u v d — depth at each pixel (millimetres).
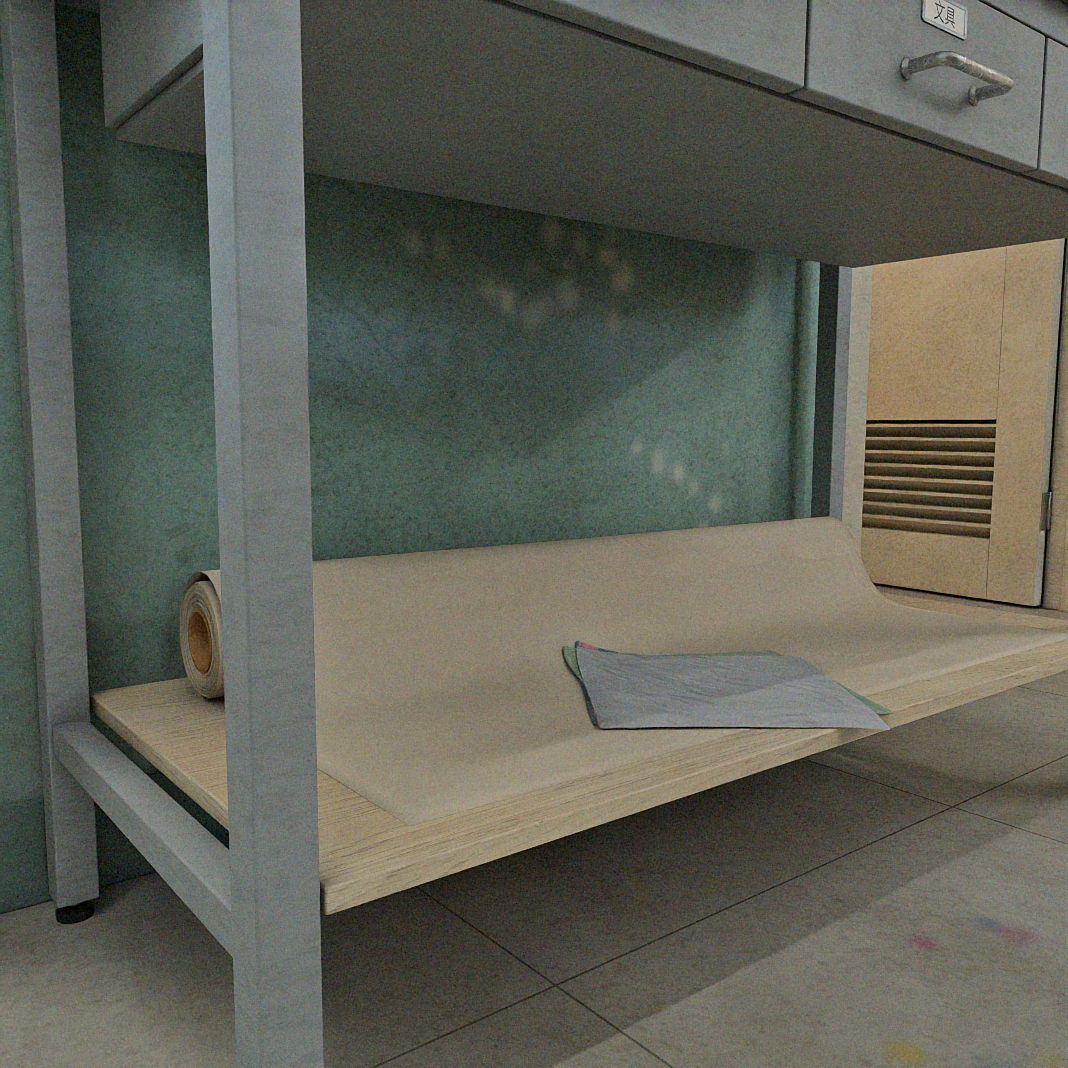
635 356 1306
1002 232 1158
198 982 775
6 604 866
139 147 899
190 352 944
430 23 563
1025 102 858
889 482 2684
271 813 480
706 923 871
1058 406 2343
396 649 900
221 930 532
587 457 1270
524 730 773
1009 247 2369
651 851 1018
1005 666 989
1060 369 2337
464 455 1152
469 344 1141
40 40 784
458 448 1146
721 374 1414
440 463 1132
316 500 1040
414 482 1113
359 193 1038
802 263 1504
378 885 529
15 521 864
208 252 946
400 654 899
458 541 1158
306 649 484
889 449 2701
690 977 785
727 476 1443
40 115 789
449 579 965
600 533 1297
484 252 1142
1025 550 2386
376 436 1077
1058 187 951
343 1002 749
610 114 725
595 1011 739
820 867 982
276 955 489
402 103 703
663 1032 714
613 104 703
